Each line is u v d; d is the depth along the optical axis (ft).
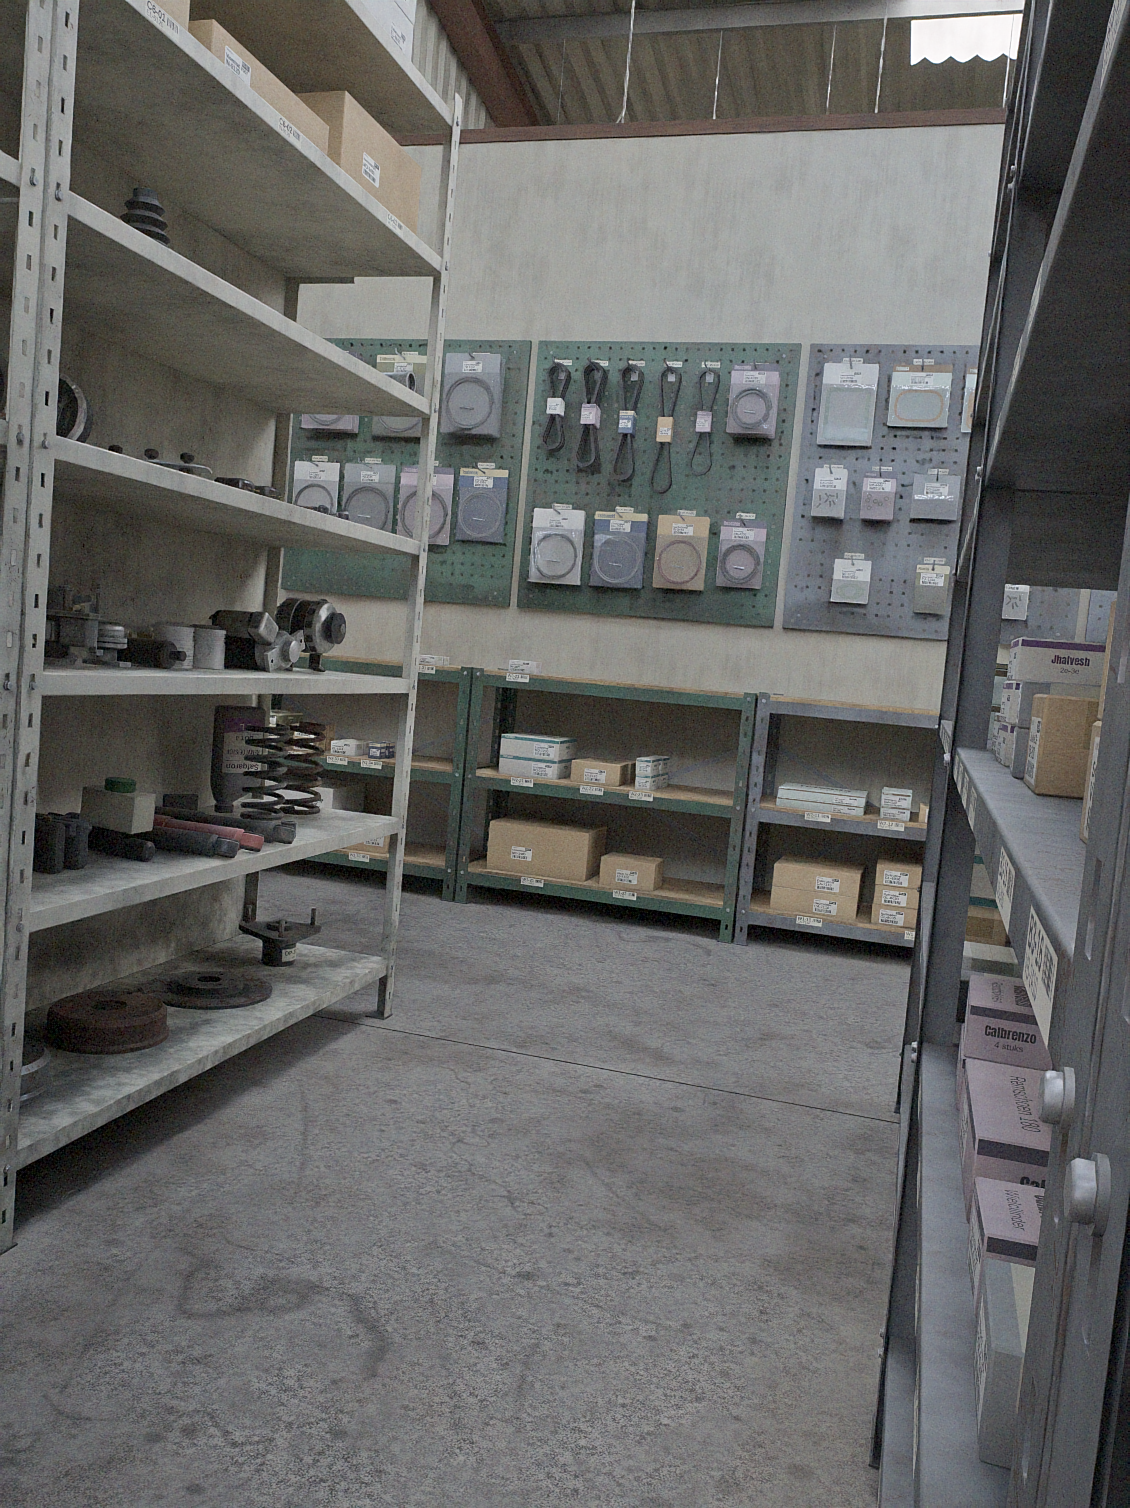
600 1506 3.978
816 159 12.916
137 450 7.525
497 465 14.025
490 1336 4.909
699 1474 4.179
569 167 13.680
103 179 6.977
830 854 13.236
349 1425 4.277
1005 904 1.483
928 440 12.671
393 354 14.322
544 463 13.864
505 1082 7.825
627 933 12.449
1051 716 2.357
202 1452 4.071
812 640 13.177
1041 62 3.276
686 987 10.543
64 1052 6.481
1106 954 0.670
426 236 14.205
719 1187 6.517
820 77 29.609
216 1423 4.225
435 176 14.137
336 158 7.243
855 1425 4.532
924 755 12.905
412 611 8.813
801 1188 6.595
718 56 29.294
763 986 10.805
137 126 6.454
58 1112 5.695
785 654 13.267
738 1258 5.745
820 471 12.812
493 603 14.123
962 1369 2.238
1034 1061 3.541
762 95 30.525
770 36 28.481
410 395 8.253
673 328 13.438
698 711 13.571
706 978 10.910
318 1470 4.032
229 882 9.085
